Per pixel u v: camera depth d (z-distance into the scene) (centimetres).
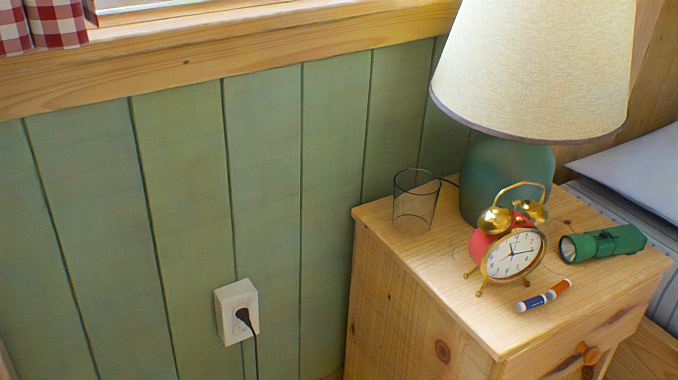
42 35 57.5
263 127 92.2
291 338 123.9
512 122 79.8
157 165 85.7
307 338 126.9
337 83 95.5
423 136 113.2
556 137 79.4
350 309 120.2
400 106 105.8
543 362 88.9
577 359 96.4
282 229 106.0
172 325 103.7
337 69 94.1
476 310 85.9
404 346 104.5
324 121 98.2
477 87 81.4
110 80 74.1
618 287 91.1
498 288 89.8
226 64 81.5
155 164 85.4
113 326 96.8
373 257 105.6
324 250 115.0
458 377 92.0
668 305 111.0
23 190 77.0
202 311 105.9
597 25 74.2
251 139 92.2
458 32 84.6
